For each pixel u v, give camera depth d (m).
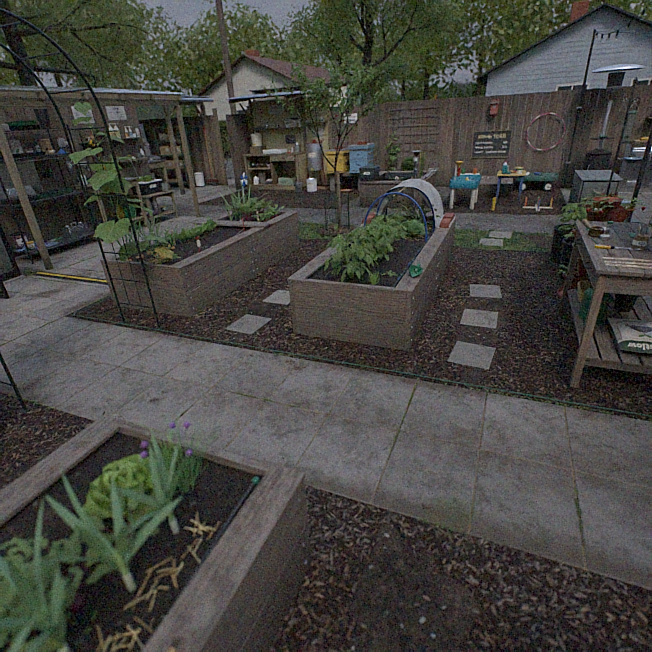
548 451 2.203
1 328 3.984
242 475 1.562
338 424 2.485
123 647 1.067
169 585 1.200
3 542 1.358
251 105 10.646
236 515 1.400
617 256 2.493
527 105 8.460
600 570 1.633
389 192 4.580
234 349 3.371
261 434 2.445
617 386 2.668
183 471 1.593
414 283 3.091
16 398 2.918
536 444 2.252
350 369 3.014
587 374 2.802
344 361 3.117
